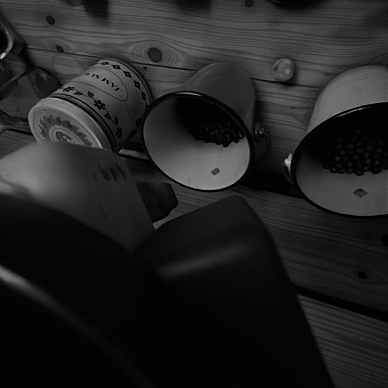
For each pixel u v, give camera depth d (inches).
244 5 9.37
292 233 12.68
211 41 10.61
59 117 10.04
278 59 10.27
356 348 9.40
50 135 11.05
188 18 10.28
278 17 9.29
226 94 8.86
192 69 11.72
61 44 13.04
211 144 12.77
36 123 10.78
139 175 15.50
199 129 12.16
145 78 12.85
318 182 10.16
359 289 10.82
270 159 13.87
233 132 11.49
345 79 9.21
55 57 13.73
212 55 10.99
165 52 11.57
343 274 11.26
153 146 10.87
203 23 10.23
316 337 9.65
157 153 11.11
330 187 10.20
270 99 11.53
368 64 9.41
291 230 12.79
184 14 10.22
